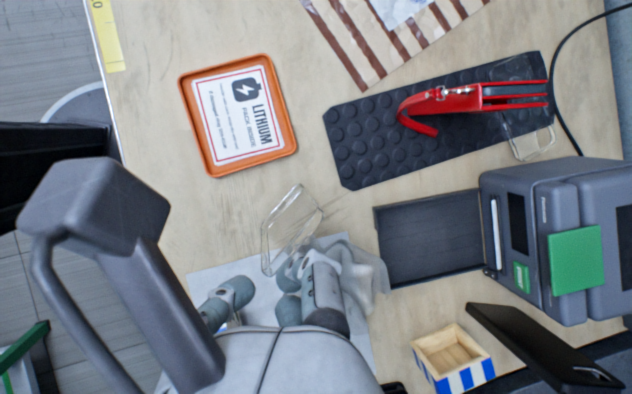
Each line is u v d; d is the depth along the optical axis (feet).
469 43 1.595
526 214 1.334
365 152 1.510
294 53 1.448
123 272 0.252
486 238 1.612
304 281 0.440
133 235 0.250
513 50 1.639
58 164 0.246
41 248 0.187
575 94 1.716
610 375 1.232
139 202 0.258
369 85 1.508
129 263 0.252
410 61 1.545
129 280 0.252
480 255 1.644
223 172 1.385
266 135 1.422
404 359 1.610
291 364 0.280
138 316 0.254
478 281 1.664
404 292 1.593
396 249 1.561
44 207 0.221
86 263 3.978
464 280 1.649
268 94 1.410
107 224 0.230
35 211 0.221
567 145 1.722
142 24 1.333
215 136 1.382
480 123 1.607
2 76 3.733
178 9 1.355
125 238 0.243
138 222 0.256
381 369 1.591
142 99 1.346
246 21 1.405
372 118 1.508
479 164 1.634
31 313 3.897
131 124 1.343
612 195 1.218
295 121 1.462
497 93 1.042
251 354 0.285
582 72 1.718
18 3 3.728
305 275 0.452
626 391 1.864
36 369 3.935
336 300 0.386
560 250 1.176
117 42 1.318
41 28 3.779
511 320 1.529
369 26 1.498
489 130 1.618
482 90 1.049
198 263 1.415
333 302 0.378
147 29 1.337
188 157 1.389
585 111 1.732
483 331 1.683
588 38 1.715
